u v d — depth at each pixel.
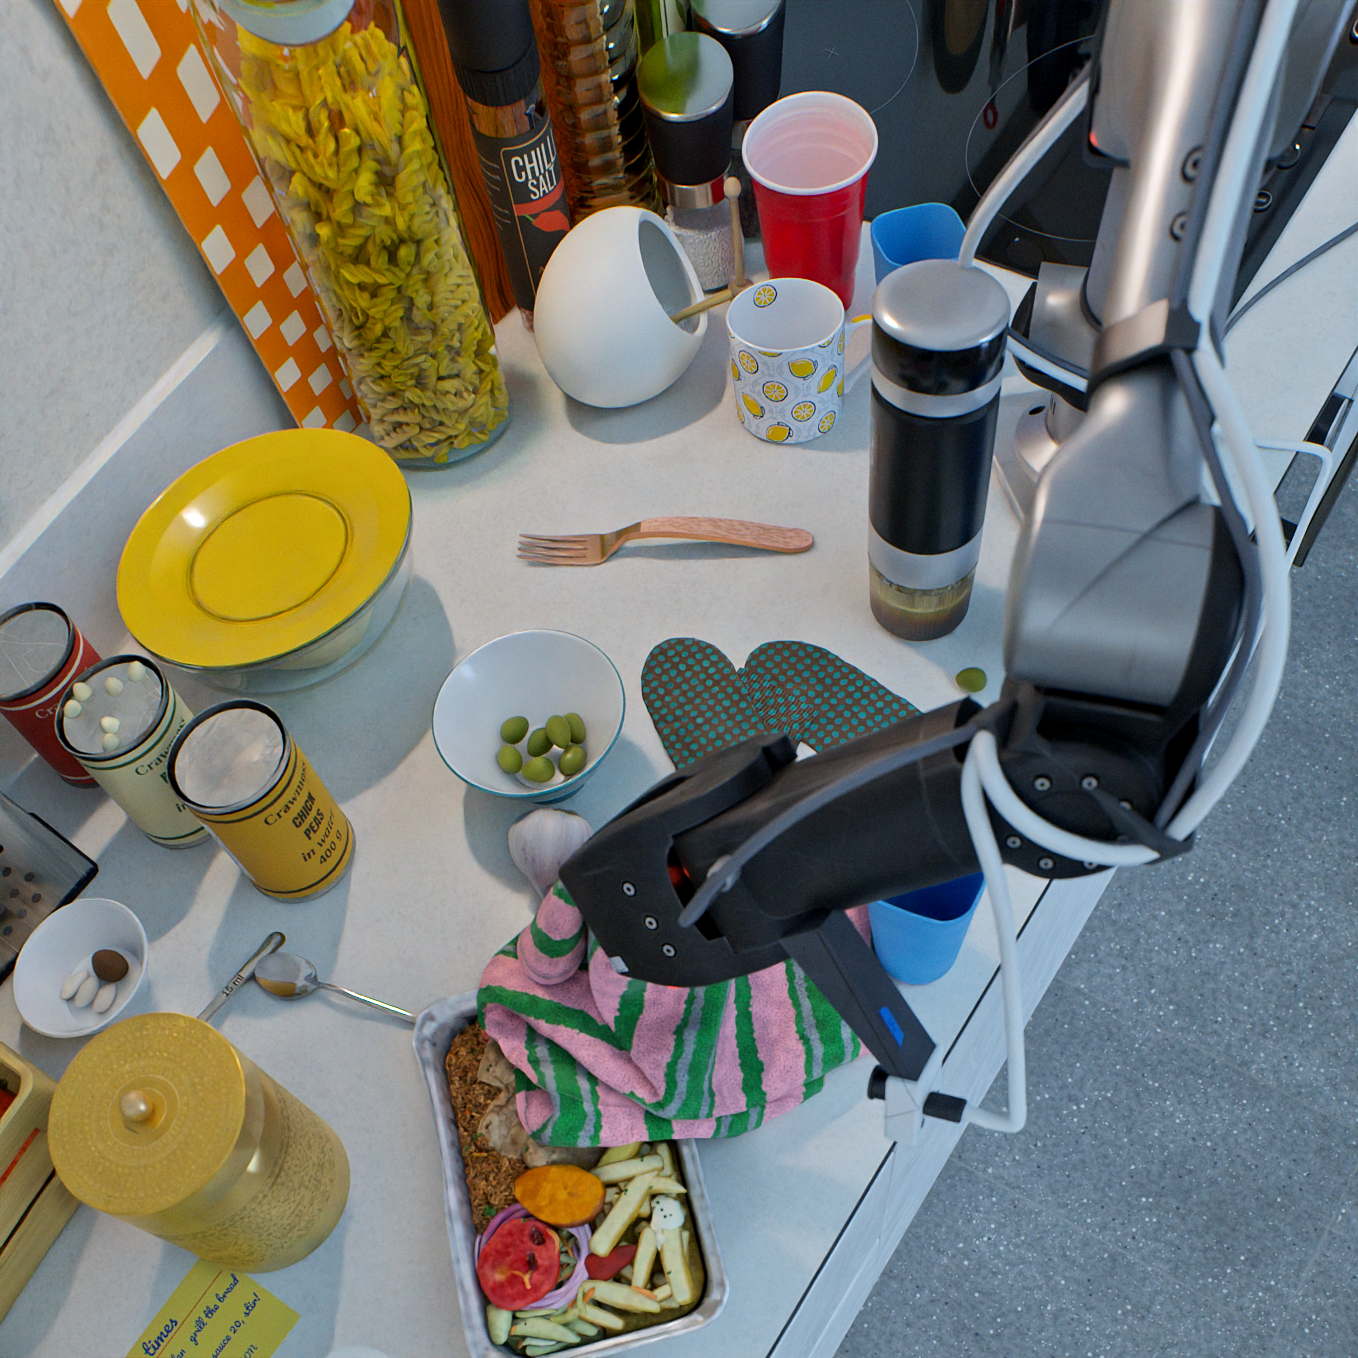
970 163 0.923
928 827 0.460
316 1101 0.730
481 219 0.839
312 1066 0.736
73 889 0.776
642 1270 0.643
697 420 0.860
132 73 0.674
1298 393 0.841
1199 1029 1.658
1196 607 0.357
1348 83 0.907
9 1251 0.682
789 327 0.826
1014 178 0.512
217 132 0.708
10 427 0.693
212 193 0.714
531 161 0.760
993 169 0.919
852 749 0.480
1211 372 0.340
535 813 0.712
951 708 0.456
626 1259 0.647
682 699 0.789
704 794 0.505
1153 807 0.424
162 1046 0.595
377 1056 0.735
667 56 0.782
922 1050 0.546
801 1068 0.685
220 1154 0.577
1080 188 0.907
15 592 0.736
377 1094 0.729
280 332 0.785
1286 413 0.836
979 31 0.957
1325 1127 1.609
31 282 0.674
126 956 0.761
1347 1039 1.641
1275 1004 1.661
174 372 0.762
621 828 0.527
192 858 0.783
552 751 0.774
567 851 0.710
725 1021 0.678
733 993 0.683
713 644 0.802
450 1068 0.700
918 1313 1.575
